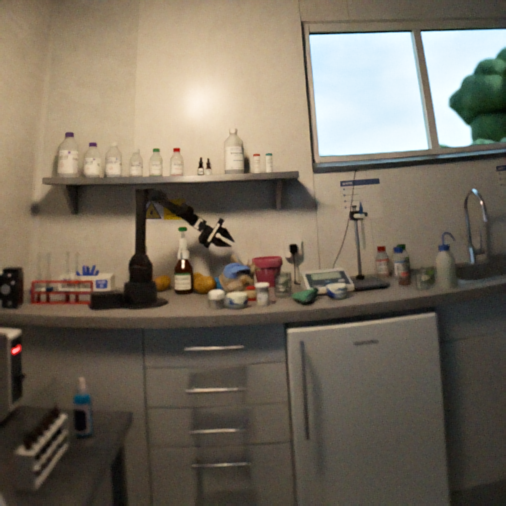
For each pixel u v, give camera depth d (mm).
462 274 2009
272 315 1480
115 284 2054
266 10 2615
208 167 2287
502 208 2295
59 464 911
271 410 1394
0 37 1917
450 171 2352
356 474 1291
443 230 2241
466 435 1380
